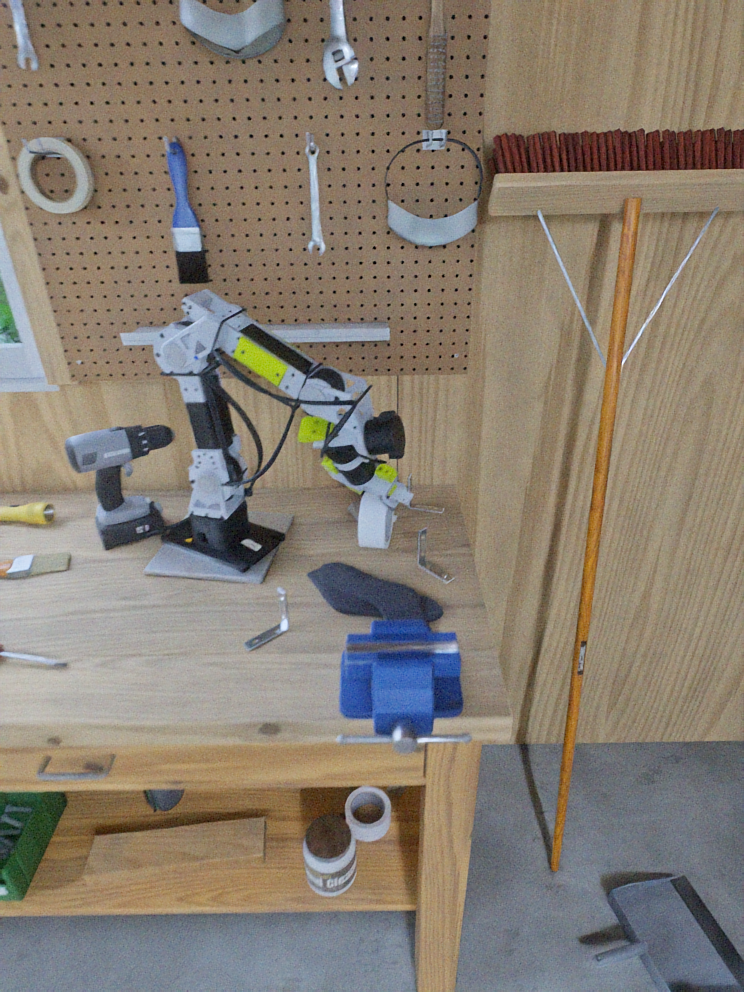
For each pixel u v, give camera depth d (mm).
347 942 1406
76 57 977
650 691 1744
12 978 1356
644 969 1351
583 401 1300
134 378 1245
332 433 934
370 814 1458
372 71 988
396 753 918
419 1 943
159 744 854
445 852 1043
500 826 1635
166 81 993
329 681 892
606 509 1437
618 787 1727
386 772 940
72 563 1153
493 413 1313
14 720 841
